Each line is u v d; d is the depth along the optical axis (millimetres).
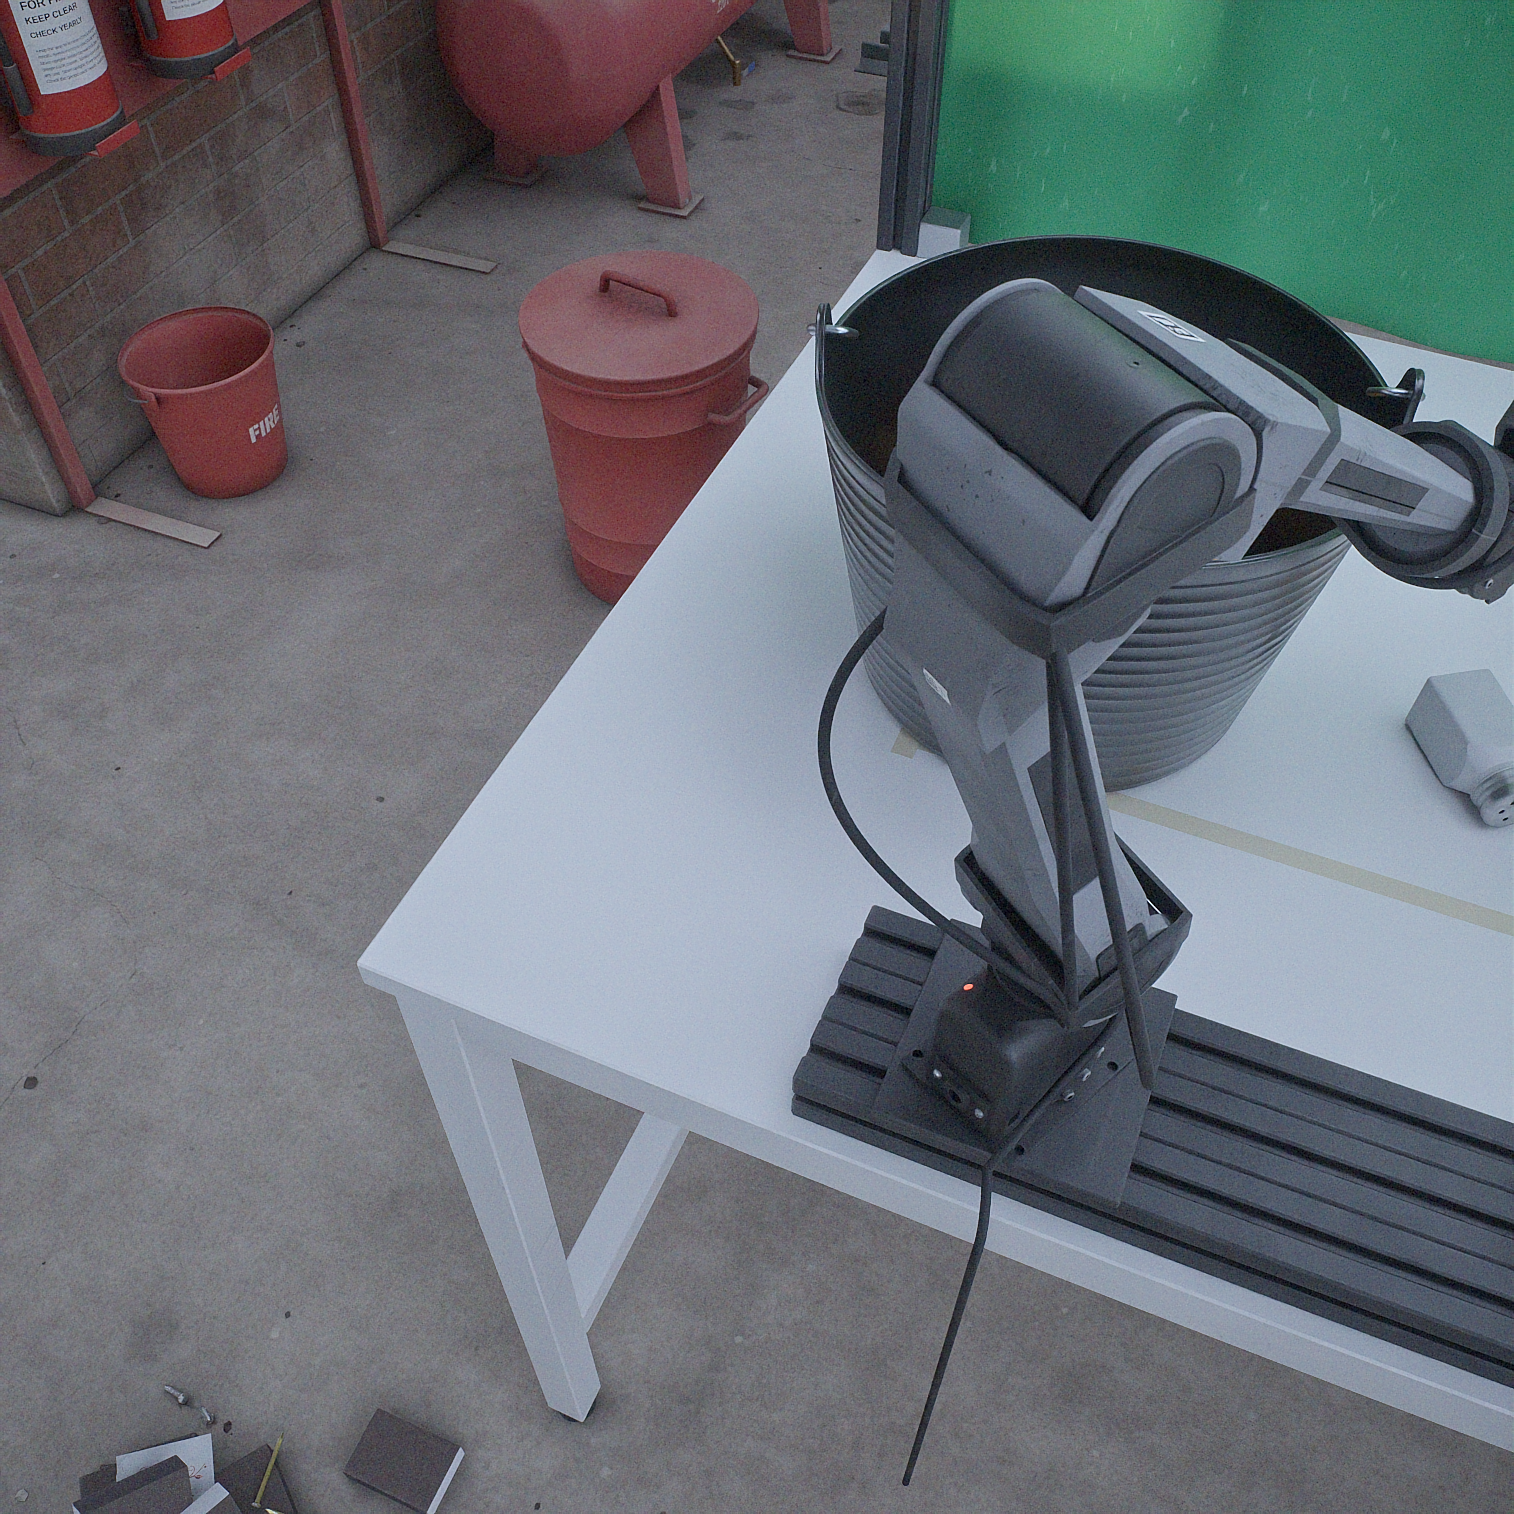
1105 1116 705
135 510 2467
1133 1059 725
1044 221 1304
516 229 3113
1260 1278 680
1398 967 815
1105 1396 1491
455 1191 1647
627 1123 1705
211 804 2034
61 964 1854
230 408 2350
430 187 3206
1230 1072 727
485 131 3345
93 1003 1814
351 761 2087
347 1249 1601
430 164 3179
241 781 2062
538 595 2323
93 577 2360
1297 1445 1455
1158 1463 1445
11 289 2218
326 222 2901
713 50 3744
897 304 903
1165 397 371
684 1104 773
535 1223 1111
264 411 2415
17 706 2164
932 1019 742
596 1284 1353
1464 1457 1443
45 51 1928
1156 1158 696
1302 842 876
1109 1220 700
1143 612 410
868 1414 1481
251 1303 1559
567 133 2861
